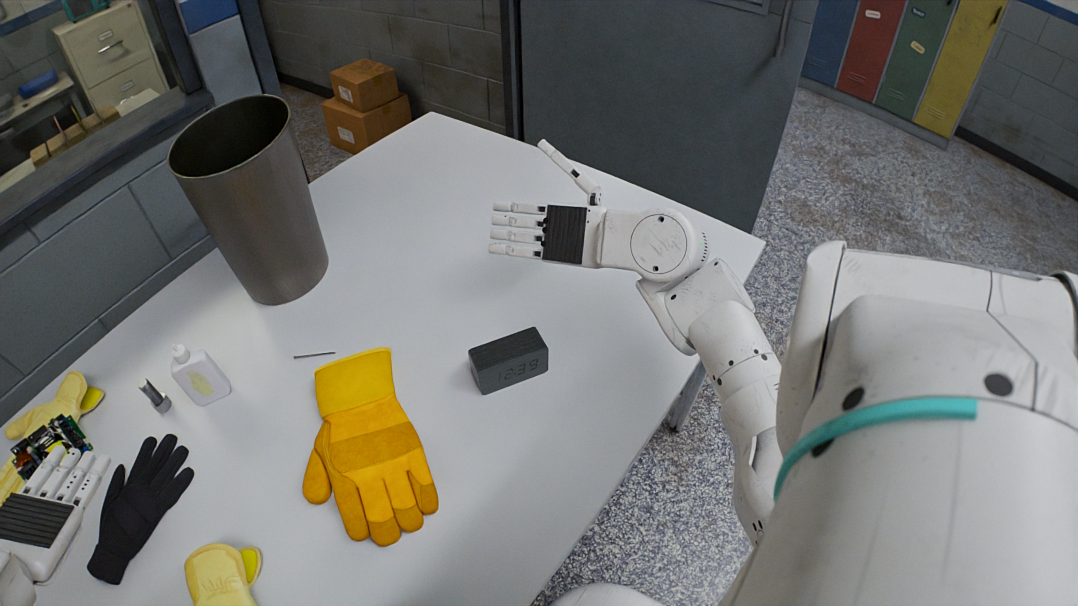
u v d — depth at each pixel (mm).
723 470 1325
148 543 505
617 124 1584
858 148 2589
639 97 1473
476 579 516
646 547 1187
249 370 705
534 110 1727
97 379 678
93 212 752
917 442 88
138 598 453
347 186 1028
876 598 69
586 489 592
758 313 1718
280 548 525
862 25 2591
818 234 2023
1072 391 79
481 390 672
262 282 739
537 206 671
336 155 2464
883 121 2895
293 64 3011
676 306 553
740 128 1355
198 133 683
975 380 89
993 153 2734
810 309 183
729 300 521
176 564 492
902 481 84
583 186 636
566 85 1585
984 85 2530
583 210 625
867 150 2582
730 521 1222
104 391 662
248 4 815
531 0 1427
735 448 482
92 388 659
